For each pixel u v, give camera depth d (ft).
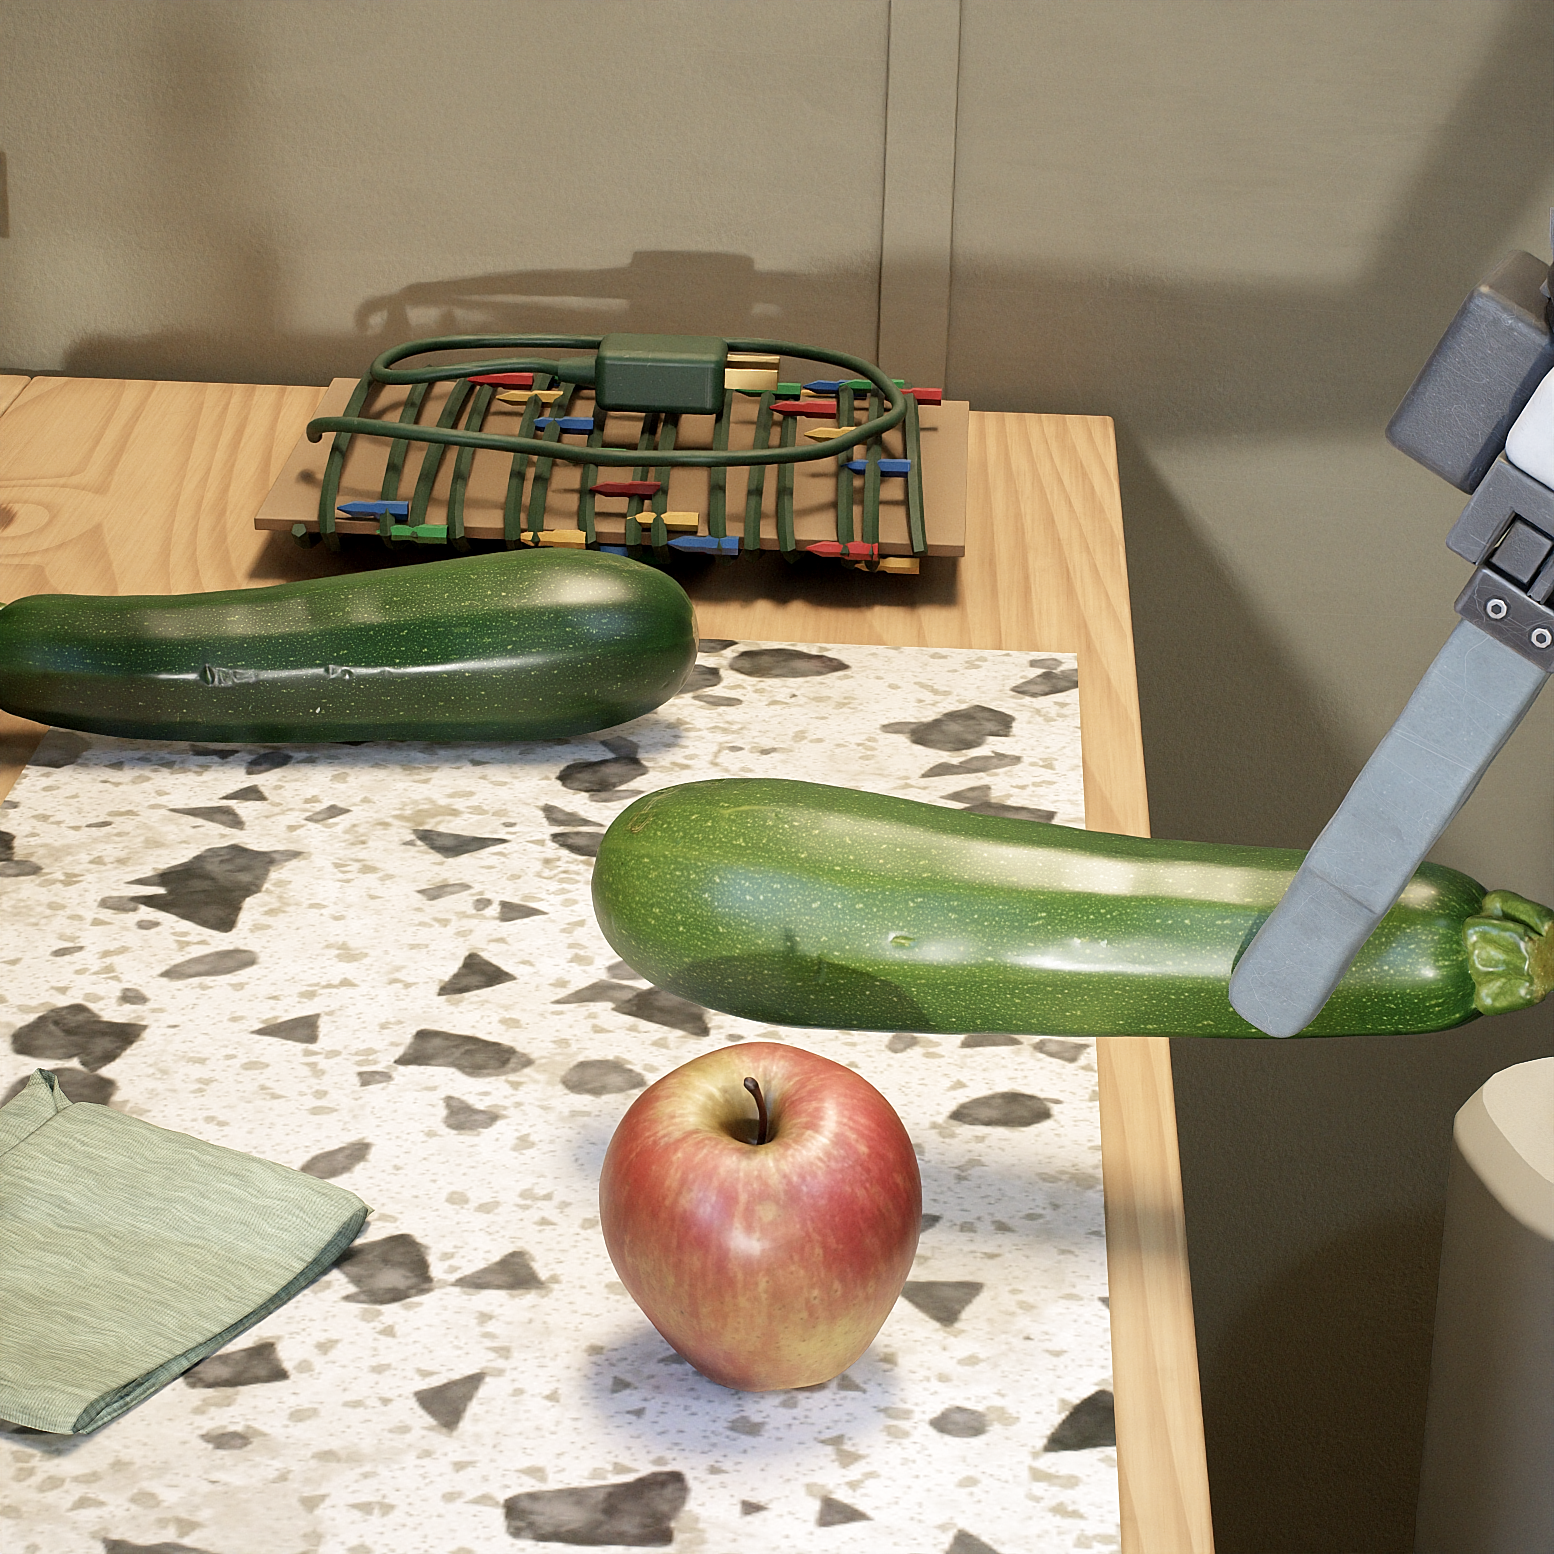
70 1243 2.560
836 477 4.007
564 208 4.453
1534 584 2.313
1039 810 3.357
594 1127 2.789
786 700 3.588
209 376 4.548
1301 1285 4.907
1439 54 4.339
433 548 3.979
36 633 3.361
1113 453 4.338
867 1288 2.382
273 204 4.469
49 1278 2.525
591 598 3.393
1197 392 4.493
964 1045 2.927
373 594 3.397
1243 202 4.410
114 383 4.497
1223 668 4.614
